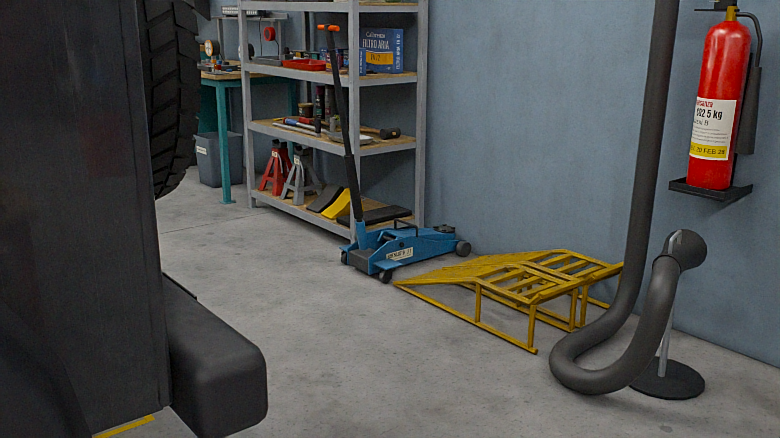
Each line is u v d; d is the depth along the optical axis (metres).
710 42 2.296
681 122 2.598
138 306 1.023
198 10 5.346
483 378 2.403
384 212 3.760
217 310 2.917
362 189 4.255
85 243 0.954
